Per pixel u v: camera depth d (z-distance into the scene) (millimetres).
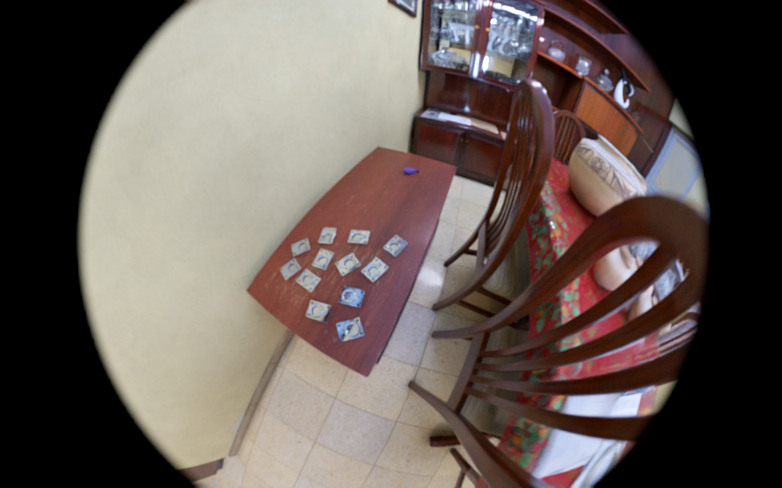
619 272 162
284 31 197
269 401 562
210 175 265
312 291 464
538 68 743
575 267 146
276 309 422
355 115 720
